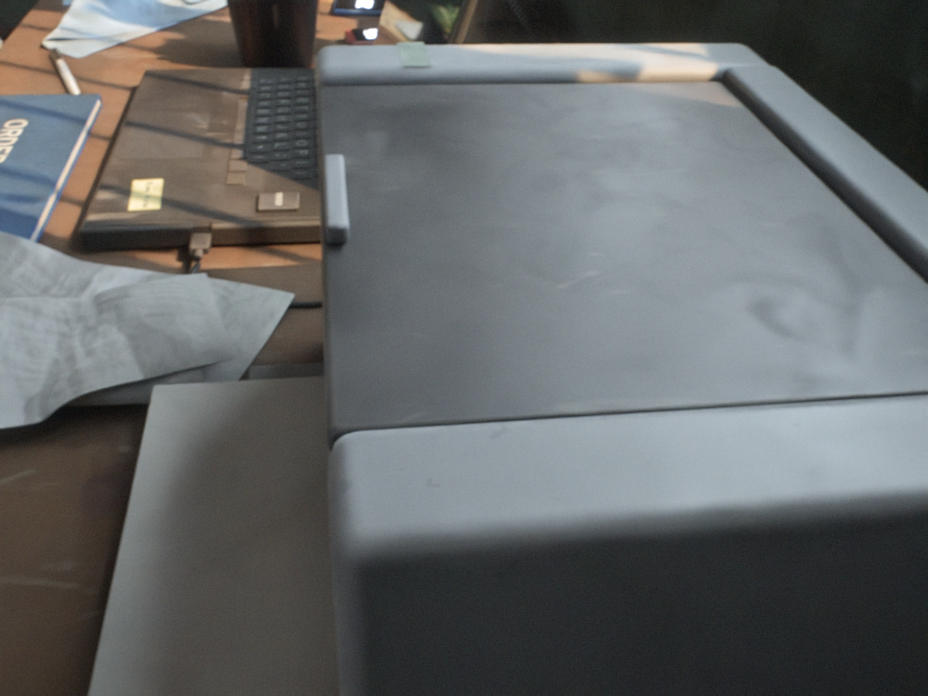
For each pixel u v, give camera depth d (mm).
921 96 513
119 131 834
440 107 425
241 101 849
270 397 501
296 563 408
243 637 376
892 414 245
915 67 517
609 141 401
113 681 357
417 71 451
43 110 835
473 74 455
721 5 761
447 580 208
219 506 434
